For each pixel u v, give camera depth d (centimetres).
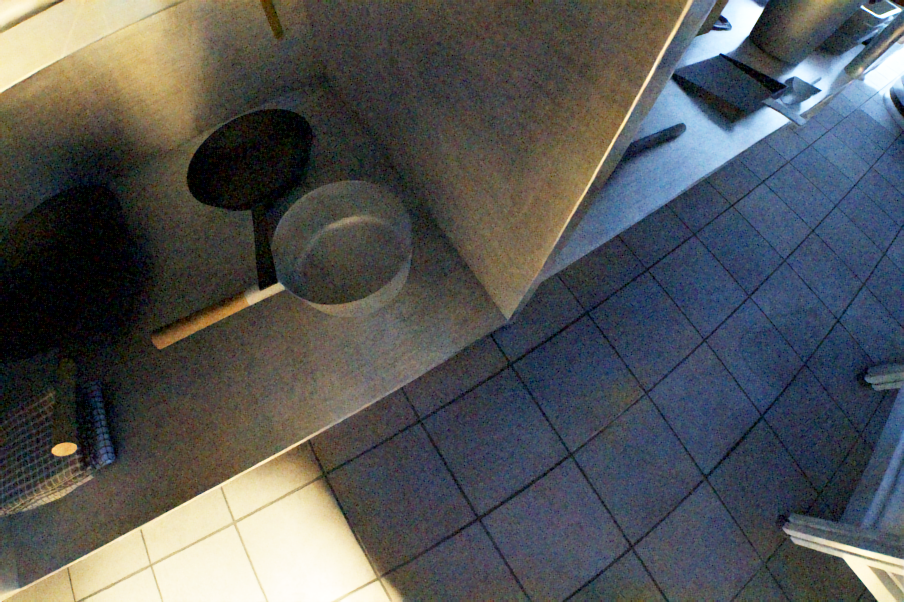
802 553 43.9
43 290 47.8
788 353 58.9
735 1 86.8
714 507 48.5
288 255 46.5
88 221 51.2
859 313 61.9
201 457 39.3
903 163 83.9
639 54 12.3
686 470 51.4
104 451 37.2
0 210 49.7
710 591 43.1
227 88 60.7
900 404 42.7
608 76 14.3
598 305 64.7
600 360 60.2
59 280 49.5
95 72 44.4
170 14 44.6
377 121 53.2
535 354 61.1
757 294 64.7
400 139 47.7
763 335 60.8
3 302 42.7
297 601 44.9
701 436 53.6
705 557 45.4
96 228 51.8
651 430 54.6
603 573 45.7
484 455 54.3
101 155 55.4
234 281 49.8
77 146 51.2
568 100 17.5
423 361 44.4
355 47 43.4
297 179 56.1
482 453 54.5
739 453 51.9
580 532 48.6
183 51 50.4
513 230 32.0
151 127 57.6
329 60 60.1
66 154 51.0
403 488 52.4
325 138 62.0
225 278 50.1
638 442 54.0
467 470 53.4
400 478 53.1
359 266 49.9
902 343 58.3
